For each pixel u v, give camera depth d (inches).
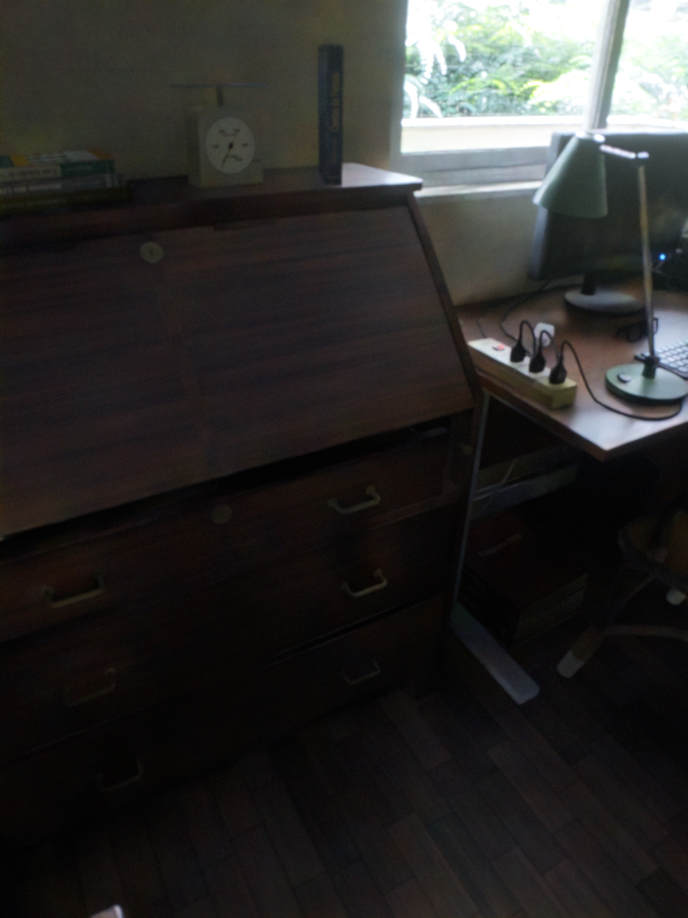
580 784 50.48
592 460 76.82
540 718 55.80
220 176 38.77
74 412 31.89
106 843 46.30
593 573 71.79
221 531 36.45
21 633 33.27
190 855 45.72
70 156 35.10
